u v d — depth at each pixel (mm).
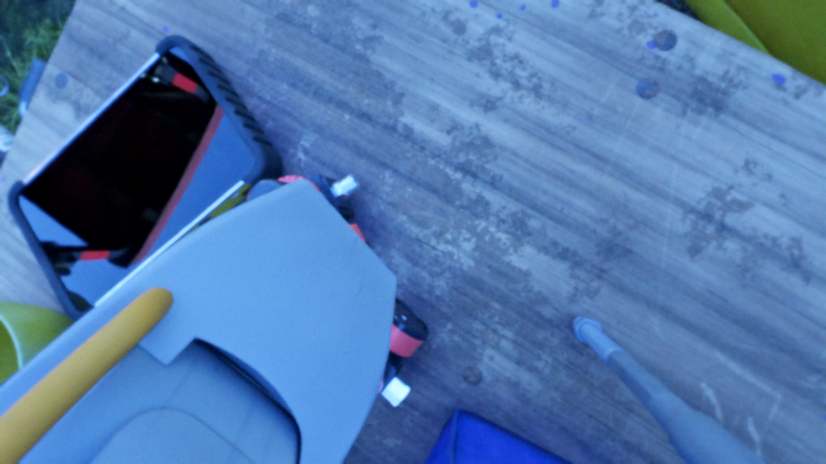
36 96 375
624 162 284
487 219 302
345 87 320
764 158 268
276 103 331
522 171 297
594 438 291
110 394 87
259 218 125
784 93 265
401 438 317
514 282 299
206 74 301
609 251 287
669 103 278
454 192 306
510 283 300
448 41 304
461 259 306
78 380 75
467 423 286
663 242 280
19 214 336
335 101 321
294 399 117
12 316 305
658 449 283
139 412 90
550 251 294
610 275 287
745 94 269
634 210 283
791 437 268
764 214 268
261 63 332
